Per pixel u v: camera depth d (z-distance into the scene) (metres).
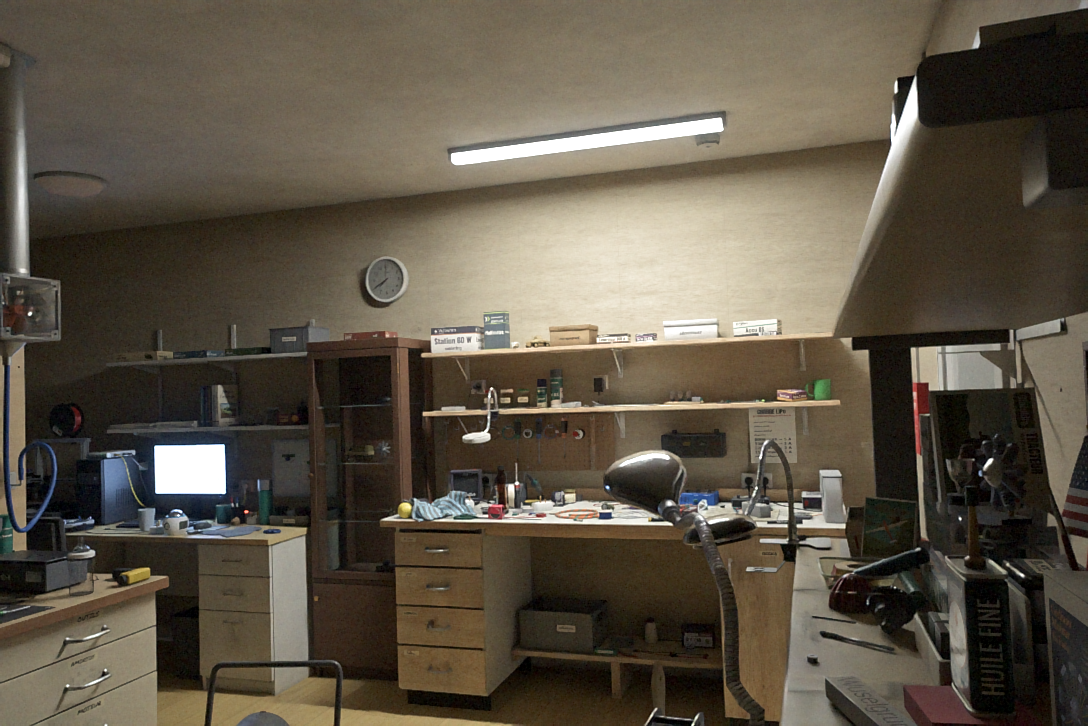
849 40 2.662
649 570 4.072
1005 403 1.220
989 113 0.227
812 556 1.248
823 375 3.841
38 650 2.231
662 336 4.078
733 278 3.978
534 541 4.260
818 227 3.863
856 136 3.713
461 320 4.414
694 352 4.028
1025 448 1.189
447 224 4.453
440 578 3.671
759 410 3.916
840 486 3.232
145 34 2.443
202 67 2.696
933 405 1.249
